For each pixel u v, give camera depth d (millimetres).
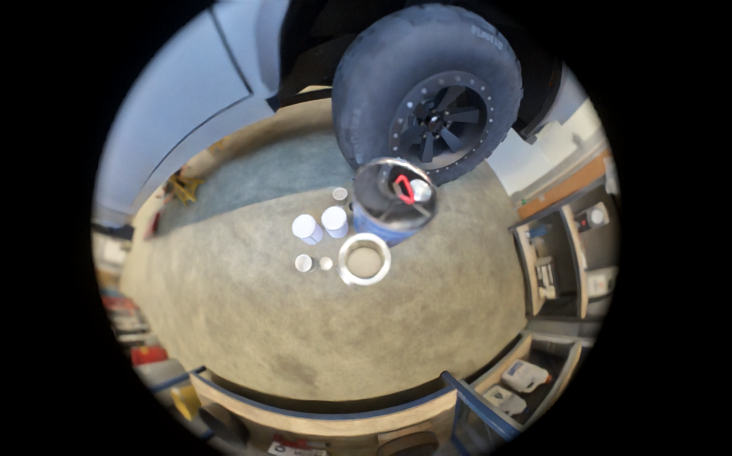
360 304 531
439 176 591
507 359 245
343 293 549
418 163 555
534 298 368
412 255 614
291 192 739
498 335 400
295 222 532
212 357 307
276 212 689
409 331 479
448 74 152
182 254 547
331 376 386
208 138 200
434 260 603
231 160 907
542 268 375
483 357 359
